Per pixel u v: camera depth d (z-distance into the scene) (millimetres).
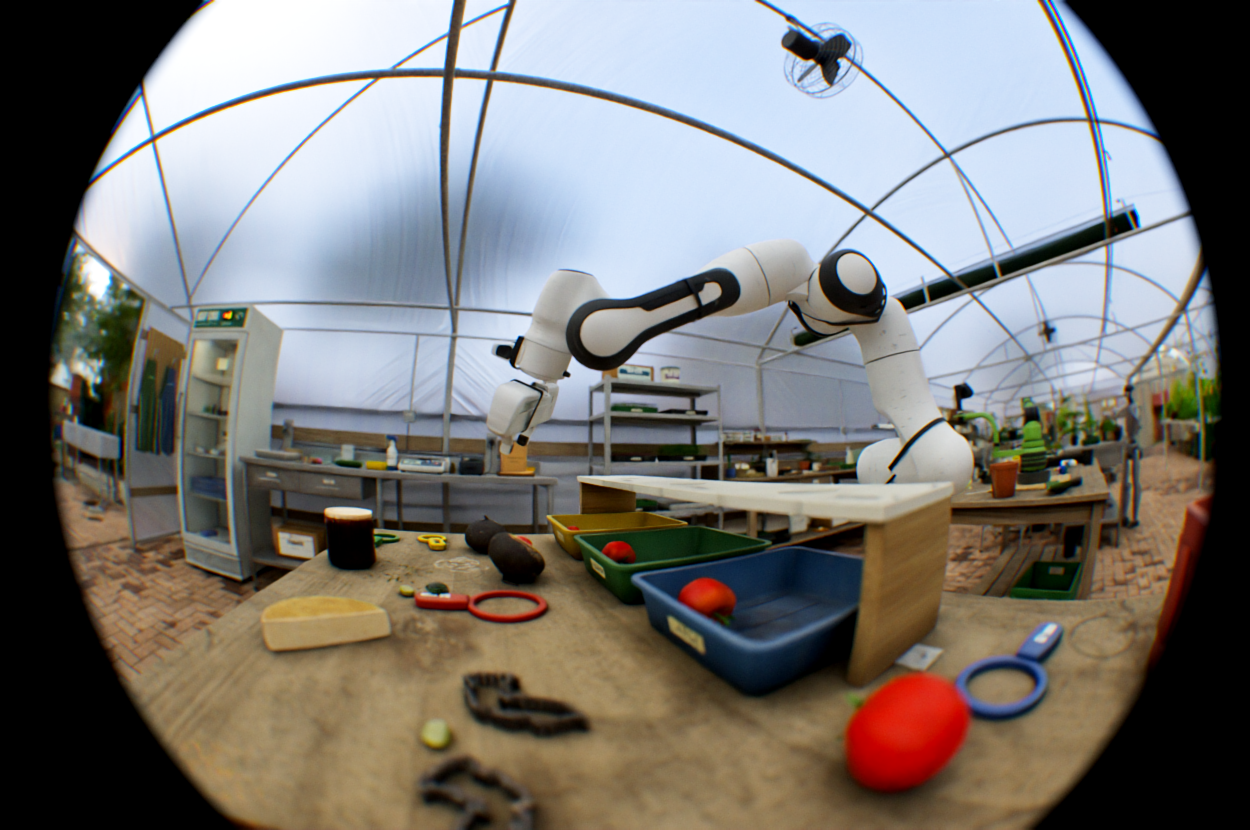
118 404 1134
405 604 365
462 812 89
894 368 524
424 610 360
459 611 378
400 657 241
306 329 2321
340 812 51
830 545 3675
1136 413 1009
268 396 2017
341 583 374
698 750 163
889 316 530
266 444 1984
